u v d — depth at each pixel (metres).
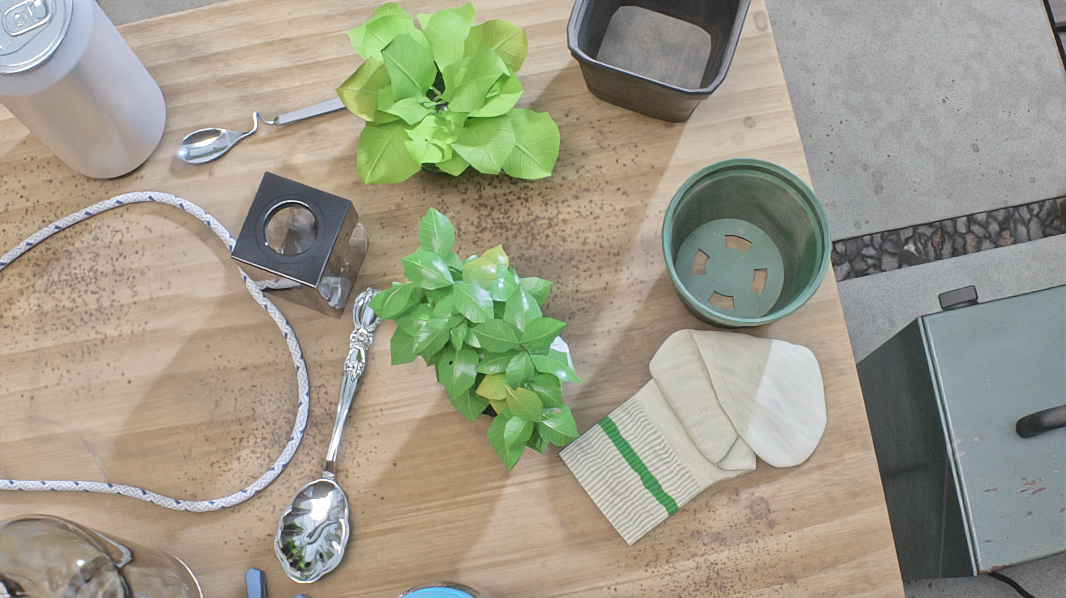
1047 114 1.584
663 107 0.717
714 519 0.703
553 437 0.611
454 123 0.681
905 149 1.575
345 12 0.764
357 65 0.757
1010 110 1.585
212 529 0.703
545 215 0.738
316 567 0.689
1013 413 1.020
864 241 1.555
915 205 1.561
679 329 0.724
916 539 1.142
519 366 0.602
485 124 0.670
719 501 0.705
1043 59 1.599
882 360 1.158
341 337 0.725
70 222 0.734
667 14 0.757
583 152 0.745
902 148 1.575
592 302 0.728
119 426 0.715
